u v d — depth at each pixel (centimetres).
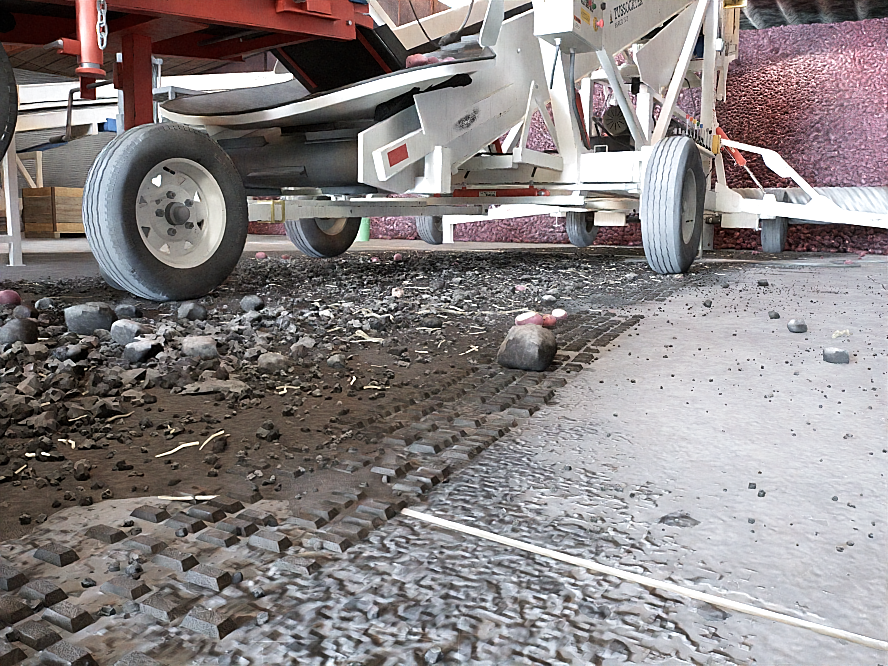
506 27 346.8
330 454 69.9
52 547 47.8
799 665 37.0
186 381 96.0
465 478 65.3
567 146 386.4
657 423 84.8
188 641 38.6
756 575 47.1
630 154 374.4
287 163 286.3
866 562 48.8
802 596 44.2
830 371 118.2
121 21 226.7
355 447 73.4
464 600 43.7
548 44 354.6
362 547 50.8
